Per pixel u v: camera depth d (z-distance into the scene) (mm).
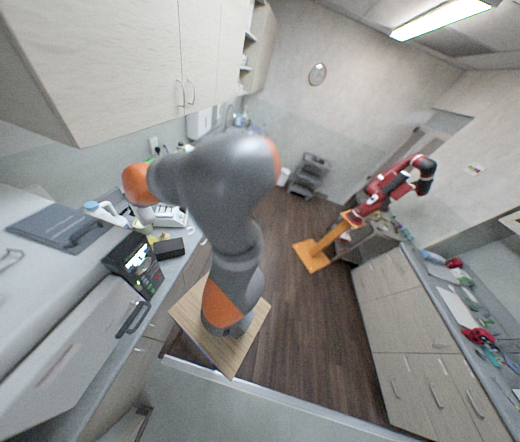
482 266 1437
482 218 1330
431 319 1221
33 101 354
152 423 987
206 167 182
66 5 315
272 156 251
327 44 2036
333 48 2048
